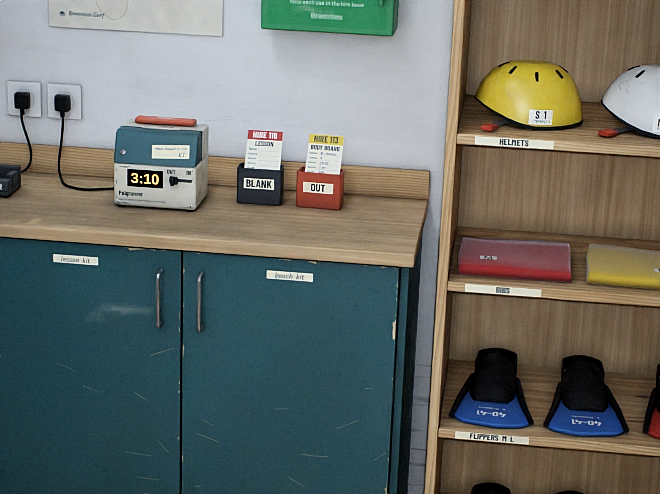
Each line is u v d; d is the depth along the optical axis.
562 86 3.114
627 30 3.355
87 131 3.598
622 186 3.462
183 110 3.552
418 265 3.509
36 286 3.257
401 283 3.167
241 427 3.294
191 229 3.226
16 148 3.617
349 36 3.450
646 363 3.581
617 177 3.457
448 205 3.093
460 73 3.011
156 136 3.330
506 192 3.501
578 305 3.560
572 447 3.217
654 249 3.417
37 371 3.317
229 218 3.317
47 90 3.572
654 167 3.439
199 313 3.189
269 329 3.217
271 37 3.474
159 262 3.203
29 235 3.210
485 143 3.044
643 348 3.571
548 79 3.104
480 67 3.422
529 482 3.711
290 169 3.545
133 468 3.358
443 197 3.089
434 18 3.412
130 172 3.339
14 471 3.399
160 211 3.350
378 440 3.261
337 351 3.212
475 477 3.726
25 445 3.376
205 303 3.218
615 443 3.204
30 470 3.393
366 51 3.455
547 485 3.707
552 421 3.275
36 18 3.532
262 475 3.322
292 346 3.221
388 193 3.532
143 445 3.338
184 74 3.526
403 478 3.542
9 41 3.557
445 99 3.464
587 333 3.578
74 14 3.512
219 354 3.249
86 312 3.260
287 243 3.155
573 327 3.578
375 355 3.203
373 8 3.302
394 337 3.185
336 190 3.397
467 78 3.433
